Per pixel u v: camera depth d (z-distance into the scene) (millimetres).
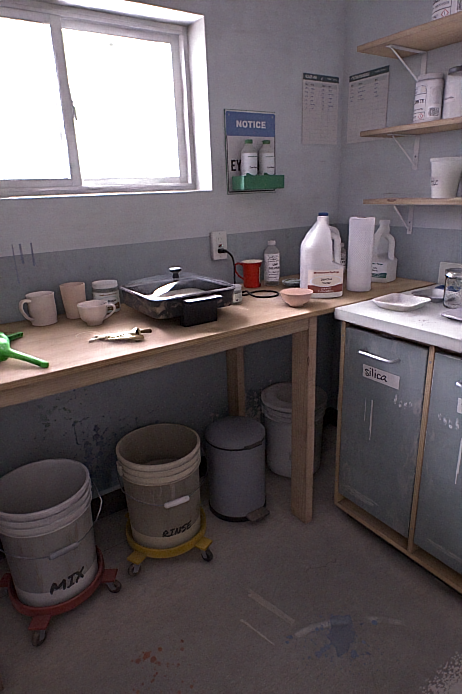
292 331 1574
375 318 1467
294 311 1578
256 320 1489
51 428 1754
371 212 2137
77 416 1800
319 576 1633
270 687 1277
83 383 1202
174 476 1570
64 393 1748
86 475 1494
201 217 1885
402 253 2047
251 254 2071
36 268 1582
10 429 1669
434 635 1406
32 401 1688
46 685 1305
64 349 1280
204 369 2085
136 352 1237
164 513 1608
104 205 1656
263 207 2043
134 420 1948
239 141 1888
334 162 2208
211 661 1354
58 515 1364
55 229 1584
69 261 1637
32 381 1101
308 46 1965
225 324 1458
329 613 1491
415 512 1530
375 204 2110
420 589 1566
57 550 1385
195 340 1332
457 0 1512
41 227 1558
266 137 1955
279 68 1914
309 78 2003
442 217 1859
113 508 1995
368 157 2088
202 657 1366
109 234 1692
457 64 1689
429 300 1547
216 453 1835
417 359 1397
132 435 1755
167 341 1315
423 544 1529
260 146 1950
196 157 1925
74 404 1781
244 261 1982
